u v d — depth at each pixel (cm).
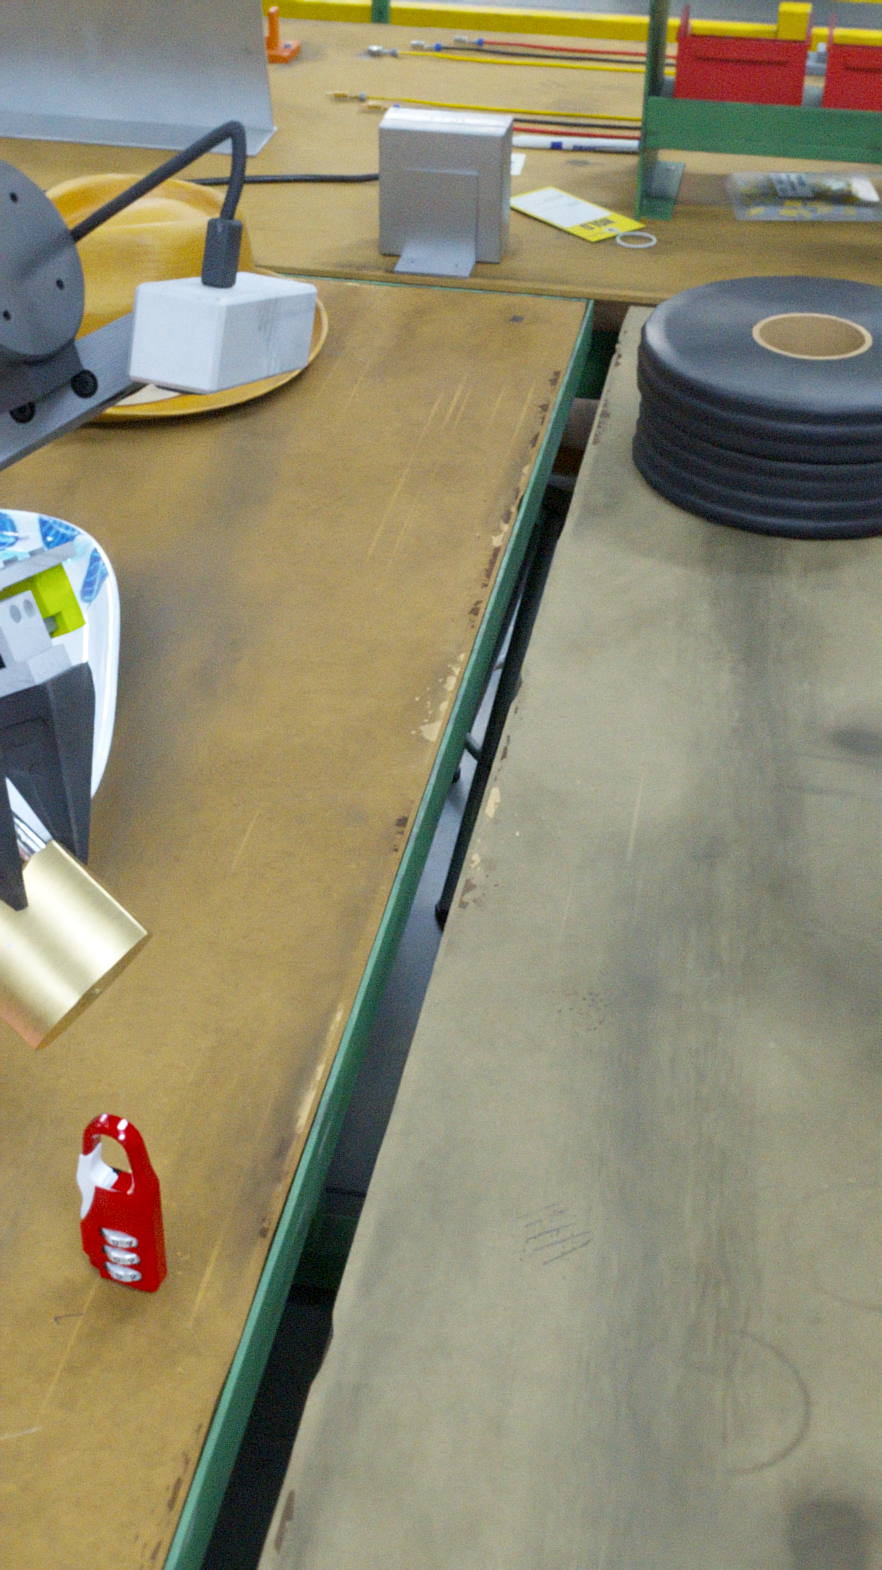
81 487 132.6
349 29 223.2
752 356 128.6
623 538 128.0
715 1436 72.7
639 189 173.1
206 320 53.5
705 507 129.2
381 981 96.3
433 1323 76.7
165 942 94.8
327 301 159.3
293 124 195.6
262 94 189.9
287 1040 89.4
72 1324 76.4
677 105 168.6
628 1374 74.9
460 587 122.6
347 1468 71.4
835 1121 85.8
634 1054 89.0
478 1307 77.3
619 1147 84.4
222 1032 89.8
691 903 97.8
